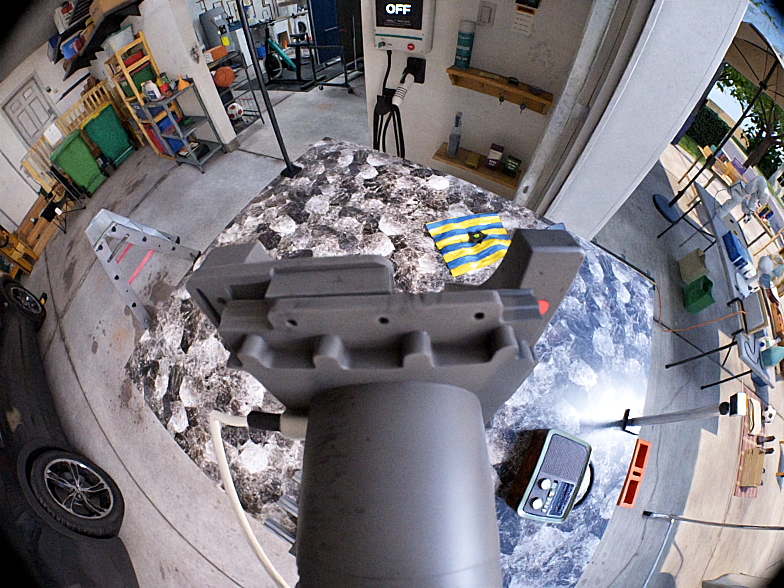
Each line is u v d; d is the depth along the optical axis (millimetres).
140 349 546
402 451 51
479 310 52
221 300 67
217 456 75
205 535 880
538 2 517
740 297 821
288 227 734
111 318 1454
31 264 1689
